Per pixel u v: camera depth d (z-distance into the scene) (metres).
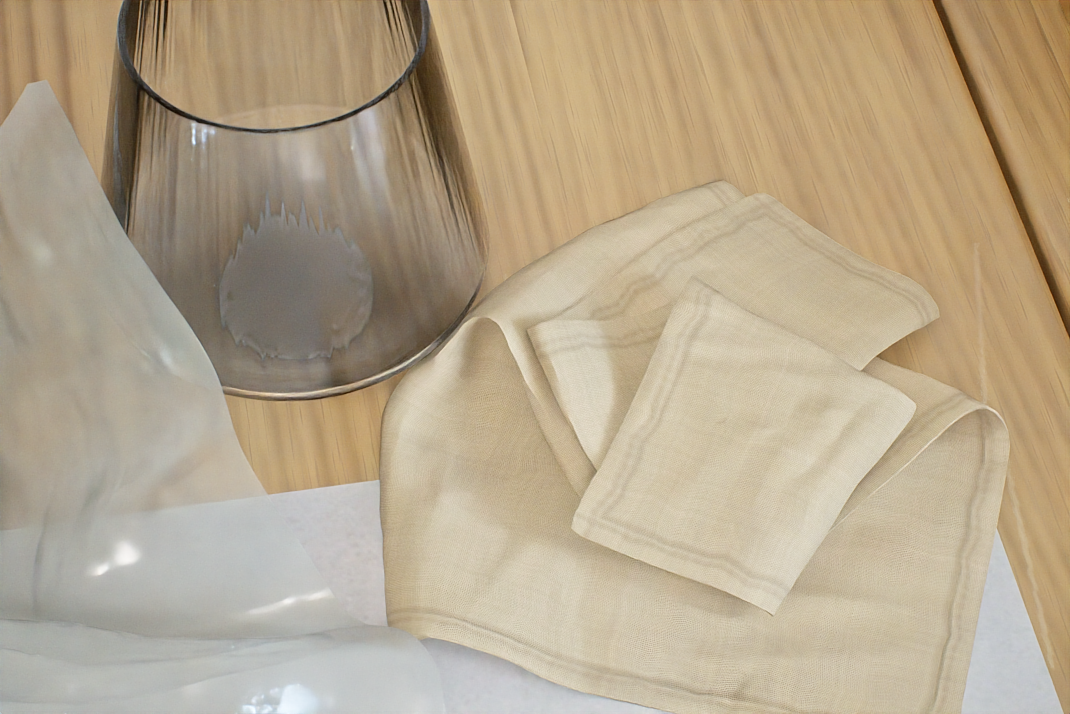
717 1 0.713
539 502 0.598
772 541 0.577
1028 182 0.673
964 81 0.697
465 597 0.574
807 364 0.599
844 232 0.660
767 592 0.574
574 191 0.667
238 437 0.615
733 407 0.595
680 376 0.601
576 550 0.591
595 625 0.580
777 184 0.670
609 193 0.667
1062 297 0.652
